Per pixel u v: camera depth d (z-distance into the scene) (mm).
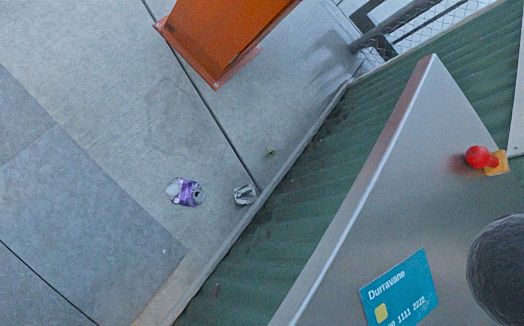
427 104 334
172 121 1228
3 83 960
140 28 1252
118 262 999
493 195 366
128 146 1127
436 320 265
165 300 1058
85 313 898
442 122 341
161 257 1078
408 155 296
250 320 735
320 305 212
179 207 1163
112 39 1186
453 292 286
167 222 1129
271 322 214
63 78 1067
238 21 1056
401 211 273
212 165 1264
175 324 1006
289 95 1533
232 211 1257
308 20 1732
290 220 1040
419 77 350
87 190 1016
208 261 1164
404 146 296
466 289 297
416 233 277
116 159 1096
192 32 1211
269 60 1527
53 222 930
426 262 273
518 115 569
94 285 938
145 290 1015
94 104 1101
